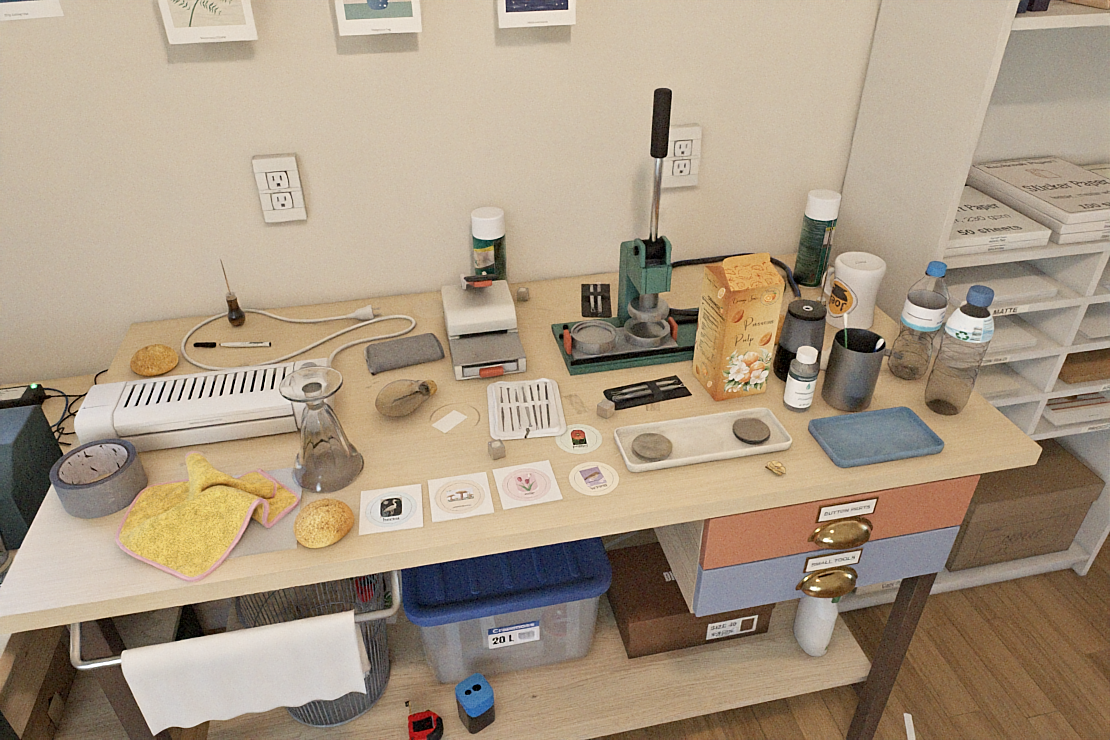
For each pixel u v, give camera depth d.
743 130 1.501
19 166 1.268
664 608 1.551
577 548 1.521
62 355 1.460
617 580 1.612
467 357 1.271
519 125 1.404
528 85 1.369
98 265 1.383
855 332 1.194
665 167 1.481
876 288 1.359
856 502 1.089
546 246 1.548
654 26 1.359
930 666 1.809
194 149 1.310
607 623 1.665
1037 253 1.398
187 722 0.981
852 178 1.567
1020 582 2.015
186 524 0.948
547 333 1.398
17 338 1.424
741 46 1.410
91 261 1.376
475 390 1.250
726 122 1.485
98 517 1.014
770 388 1.247
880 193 1.482
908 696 1.745
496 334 1.332
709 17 1.370
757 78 1.450
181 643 0.926
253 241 1.418
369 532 0.985
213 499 0.953
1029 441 1.127
